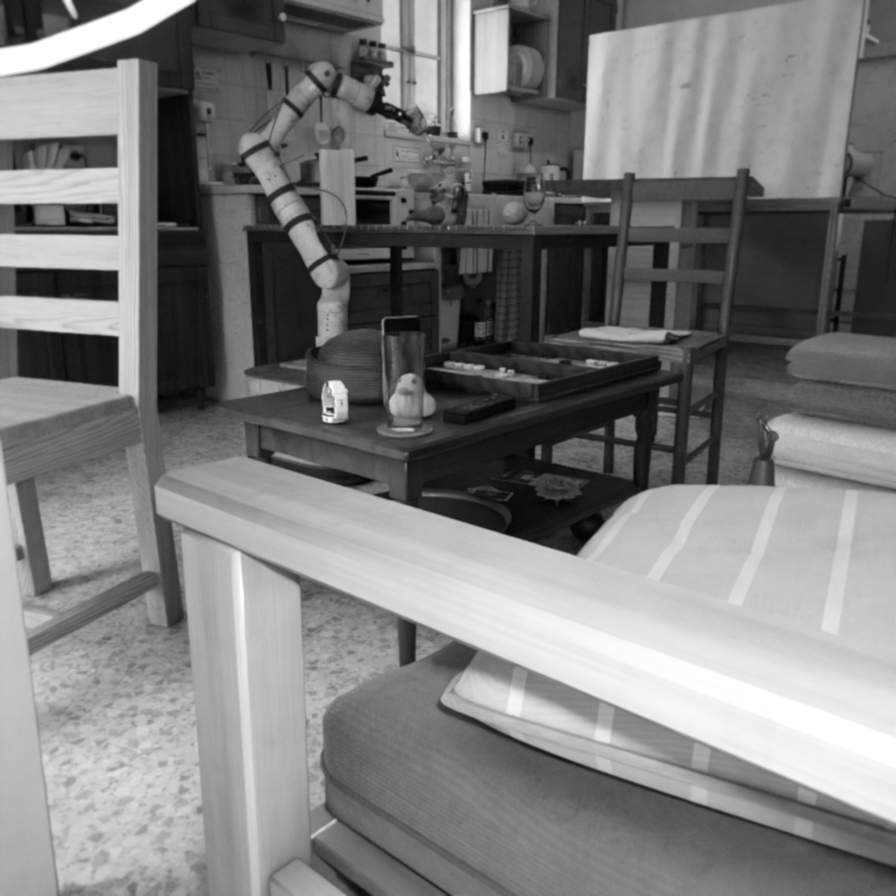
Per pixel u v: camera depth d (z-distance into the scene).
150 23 0.282
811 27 3.665
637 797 0.497
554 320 4.867
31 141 3.152
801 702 0.278
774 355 4.915
